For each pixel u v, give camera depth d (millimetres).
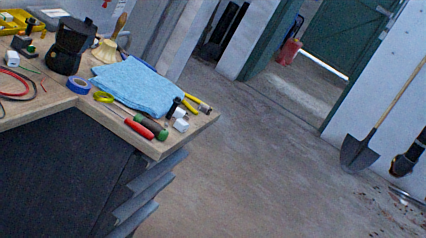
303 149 4666
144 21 3365
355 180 4641
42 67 1497
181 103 1761
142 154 1488
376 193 4621
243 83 5434
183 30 3390
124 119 1450
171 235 2707
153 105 1565
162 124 1560
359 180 4688
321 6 7945
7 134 1564
